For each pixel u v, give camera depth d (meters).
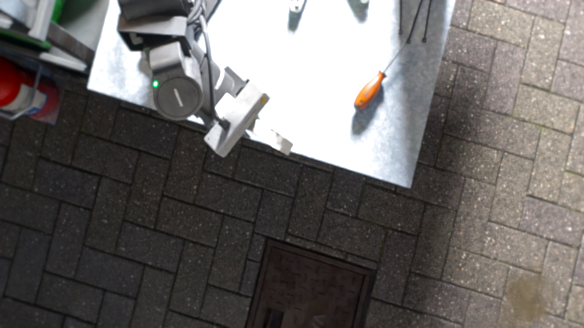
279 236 1.848
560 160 1.856
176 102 0.686
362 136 1.055
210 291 1.841
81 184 1.852
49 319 1.839
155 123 1.858
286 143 0.861
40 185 1.852
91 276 1.844
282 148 0.858
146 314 1.840
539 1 1.871
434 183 1.853
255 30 1.060
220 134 0.721
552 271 1.845
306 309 1.842
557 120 1.859
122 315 1.840
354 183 1.852
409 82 1.058
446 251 1.850
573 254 1.847
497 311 1.841
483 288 1.843
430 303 1.841
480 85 1.862
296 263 1.847
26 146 1.855
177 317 1.840
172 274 1.845
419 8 1.060
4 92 1.340
